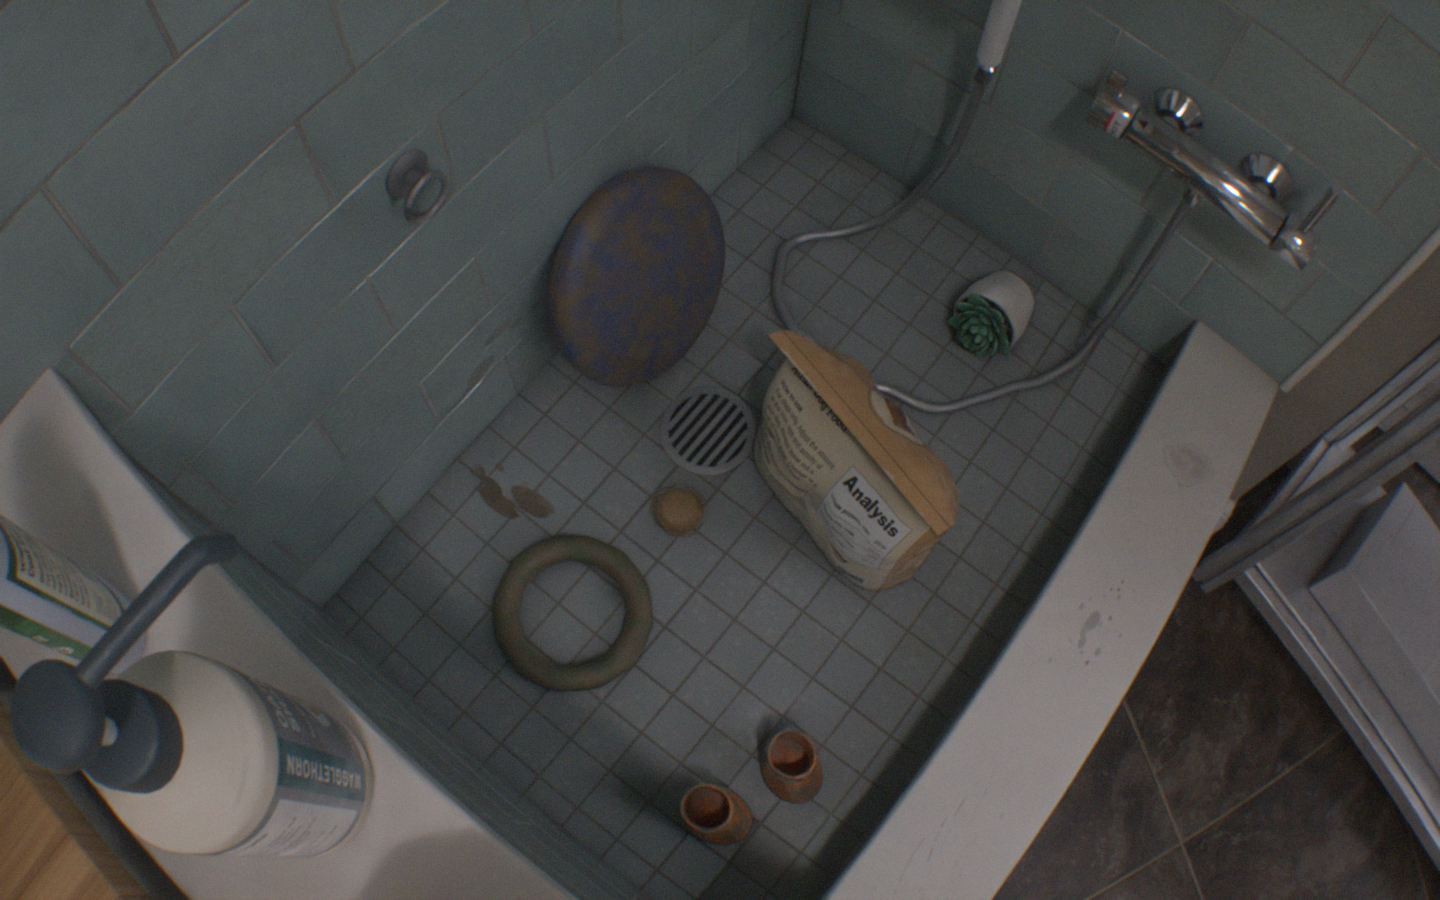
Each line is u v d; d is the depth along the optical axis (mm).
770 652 1002
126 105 441
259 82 516
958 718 874
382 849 403
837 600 1025
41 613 343
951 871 811
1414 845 1156
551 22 726
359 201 671
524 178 841
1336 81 692
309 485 843
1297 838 1179
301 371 734
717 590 1027
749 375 1126
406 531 1044
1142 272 983
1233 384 1015
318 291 694
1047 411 1117
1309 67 703
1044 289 1184
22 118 382
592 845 918
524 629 1005
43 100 388
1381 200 740
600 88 848
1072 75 917
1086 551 935
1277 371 1004
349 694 560
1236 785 1217
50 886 345
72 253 465
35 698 216
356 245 700
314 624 789
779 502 1067
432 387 933
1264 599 1196
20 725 213
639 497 1066
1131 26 817
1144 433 988
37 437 477
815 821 932
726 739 965
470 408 1030
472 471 1073
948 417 1111
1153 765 1234
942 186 1192
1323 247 834
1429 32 579
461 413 1019
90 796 423
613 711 974
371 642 993
